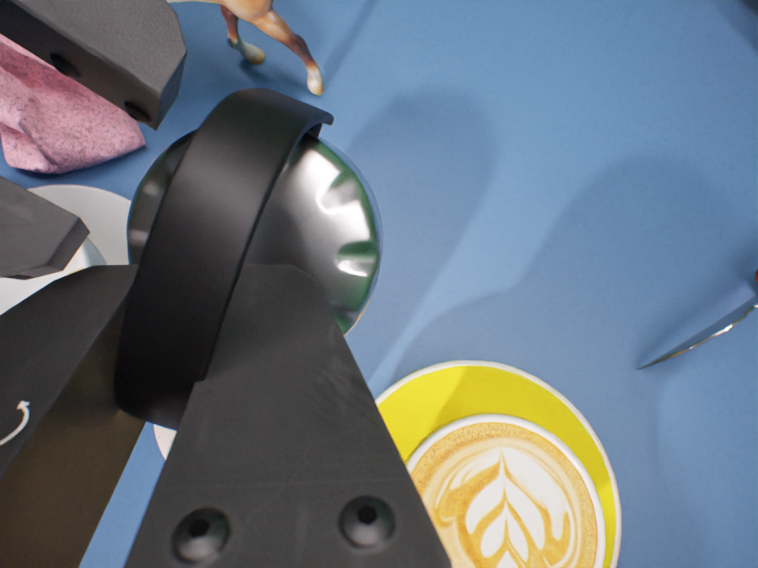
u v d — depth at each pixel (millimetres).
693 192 333
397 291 314
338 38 352
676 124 343
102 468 85
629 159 337
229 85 342
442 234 323
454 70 349
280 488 61
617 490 273
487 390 287
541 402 284
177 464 64
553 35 356
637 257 322
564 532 227
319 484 62
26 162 312
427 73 348
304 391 74
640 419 301
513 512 229
